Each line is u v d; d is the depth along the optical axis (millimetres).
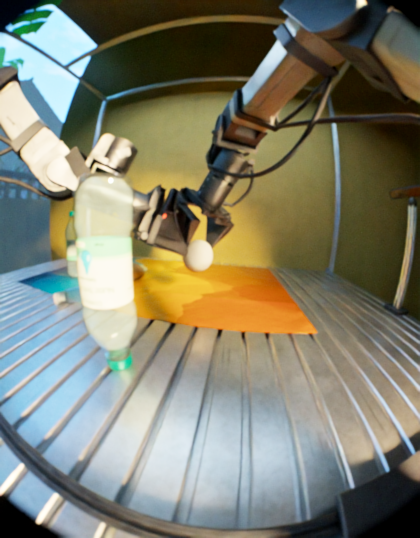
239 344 254
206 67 738
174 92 802
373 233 828
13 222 1387
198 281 556
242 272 700
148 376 177
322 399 140
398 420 72
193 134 855
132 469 70
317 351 227
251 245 939
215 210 325
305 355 221
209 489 60
